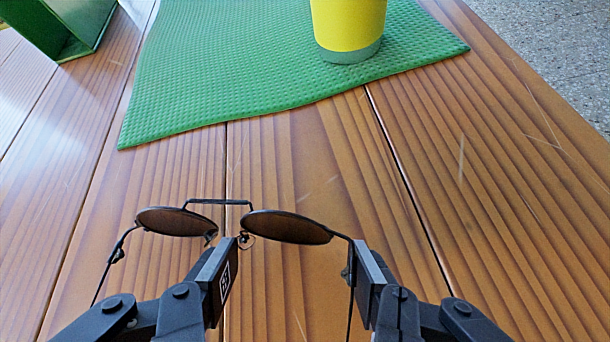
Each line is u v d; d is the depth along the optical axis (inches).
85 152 8.57
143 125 8.55
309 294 5.03
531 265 4.58
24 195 8.06
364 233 5.44
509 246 4.80
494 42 7.61
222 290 3.83
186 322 2.60
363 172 6.20
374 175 6.10
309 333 4.69
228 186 6.74
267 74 8.77
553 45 44.24
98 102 9.99
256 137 7.45
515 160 5.63
